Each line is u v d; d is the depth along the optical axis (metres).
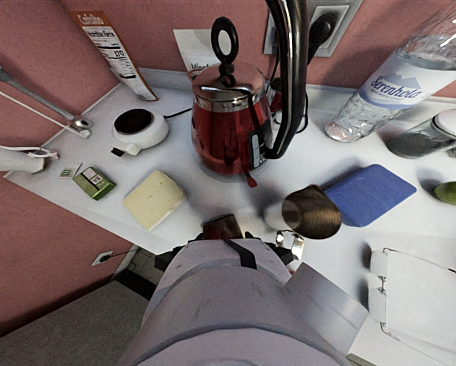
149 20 0.318
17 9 0.305
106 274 0.864
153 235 0.265
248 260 0.062
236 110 0.149
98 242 0.723
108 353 0.495
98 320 0.590
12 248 0.439
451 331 0.174
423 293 0.193
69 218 0.556
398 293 0.195
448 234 0.220
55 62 0.380
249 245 0.118
